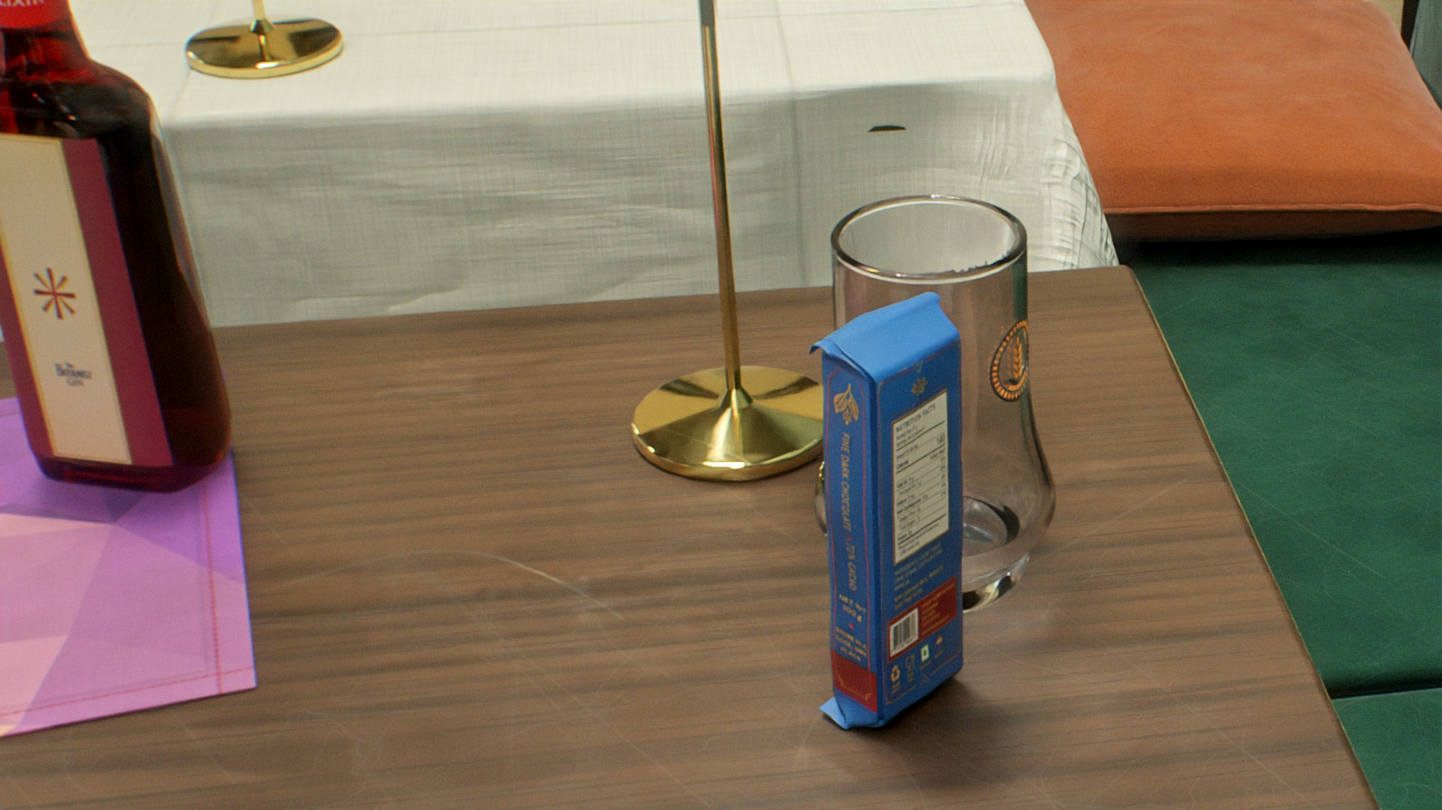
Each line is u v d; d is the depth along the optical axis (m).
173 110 0.965
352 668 0.630
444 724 0.609
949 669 0.621
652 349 0.795
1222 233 1.494
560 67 1.019
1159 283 1.485
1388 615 1.162
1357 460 1.295
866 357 0.557
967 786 0.592
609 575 0.673
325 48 1.017
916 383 0.565
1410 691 1.108
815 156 1.028
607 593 0.665
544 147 0.997
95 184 0.647
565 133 0.996
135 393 0.679
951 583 0.609
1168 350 0.807
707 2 0.645
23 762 0.591
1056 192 1.035
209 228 0.987
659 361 0.788
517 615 0.654
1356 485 1.271
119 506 0.697
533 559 0.679
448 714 0.613
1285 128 1.488
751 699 0.622
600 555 0.682
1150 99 1.497
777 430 0.732
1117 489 0.722
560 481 0.718
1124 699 0.626
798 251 1.053
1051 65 1.042
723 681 0.629
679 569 0.676
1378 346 1.416
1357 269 1.510
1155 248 1.530
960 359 0.579
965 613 0.660
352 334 0.799
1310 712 0.623
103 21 1.057
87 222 0.653
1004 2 1.106
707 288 1.049
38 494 0.702
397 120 0.978
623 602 0.661
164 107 0.968
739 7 1.094
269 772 0.590
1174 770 0.600
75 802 0.578
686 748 0.603
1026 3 1.682
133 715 0.609
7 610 0.648
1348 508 1.250
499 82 1.001
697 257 1.040
